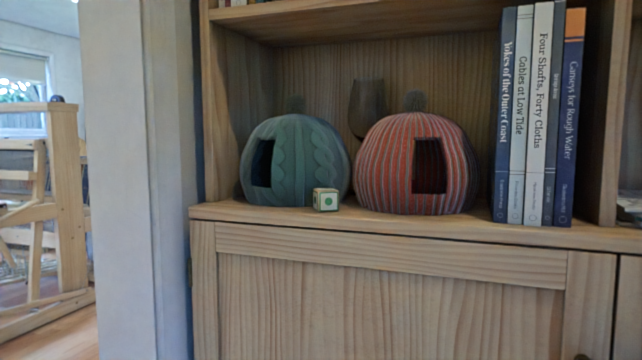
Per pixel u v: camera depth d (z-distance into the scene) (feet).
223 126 2.441
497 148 1.776
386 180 1.985
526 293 1.727
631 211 1.723
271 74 3.012
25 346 6.011
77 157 7.110
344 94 2.871
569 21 1.633
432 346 1.884
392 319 1.935
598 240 1.602
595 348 1.644
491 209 1.963
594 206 1.802
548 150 1.705
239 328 2.232
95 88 2.143
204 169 2.539
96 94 2.145
